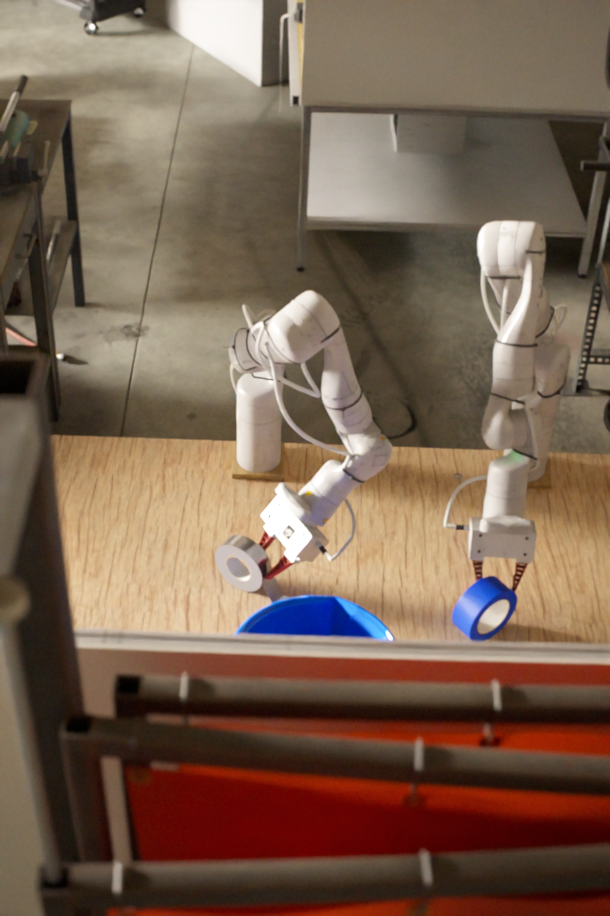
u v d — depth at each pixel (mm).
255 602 2471
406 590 2508
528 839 1098
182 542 2586
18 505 796
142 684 1074
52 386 4096
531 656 1305
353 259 4990
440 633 2426
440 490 2729
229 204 5278
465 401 4345
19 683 779
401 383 4407
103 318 4640
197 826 1125
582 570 2563
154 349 4507
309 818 1096
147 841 1144
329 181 4989
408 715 1076
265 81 6137
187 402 4291
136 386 4347
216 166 5521
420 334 4628
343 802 1074
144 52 6419
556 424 4269
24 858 1556
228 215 5211
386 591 2504
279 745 1032
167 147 5642
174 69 6269
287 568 2542
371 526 2639
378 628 2080
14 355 879
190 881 935
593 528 2655
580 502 2714
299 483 2730
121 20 6735
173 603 2461
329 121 5382
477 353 4553
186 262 4936
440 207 4867
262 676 1319
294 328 2123
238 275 4878
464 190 4975
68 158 4299
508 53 4329
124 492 2691
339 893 942
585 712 1073
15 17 6750
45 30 6617
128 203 5262
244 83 6165
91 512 2642
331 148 5198
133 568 2527
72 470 2737
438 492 2724
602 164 3624
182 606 2456
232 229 5129
